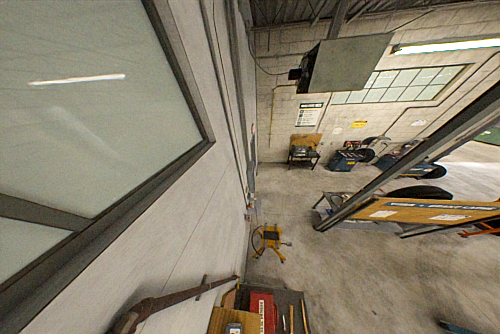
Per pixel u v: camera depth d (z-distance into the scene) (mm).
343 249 2111
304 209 2872
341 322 1449
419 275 1773
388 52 2272
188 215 408
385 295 1619
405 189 1692
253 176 1853
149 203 276
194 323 466
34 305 143
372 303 1565
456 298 1566
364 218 1728
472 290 1619
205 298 555
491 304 1510
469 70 2357
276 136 3922
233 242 1079
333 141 3871
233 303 1048
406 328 1391
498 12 1847
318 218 2650
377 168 4185
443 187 3261
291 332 973
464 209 1294
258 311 1013
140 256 250
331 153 4255
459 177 3575
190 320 439
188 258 415
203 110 509
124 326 193
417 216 1525
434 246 2082
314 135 3719
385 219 1688
